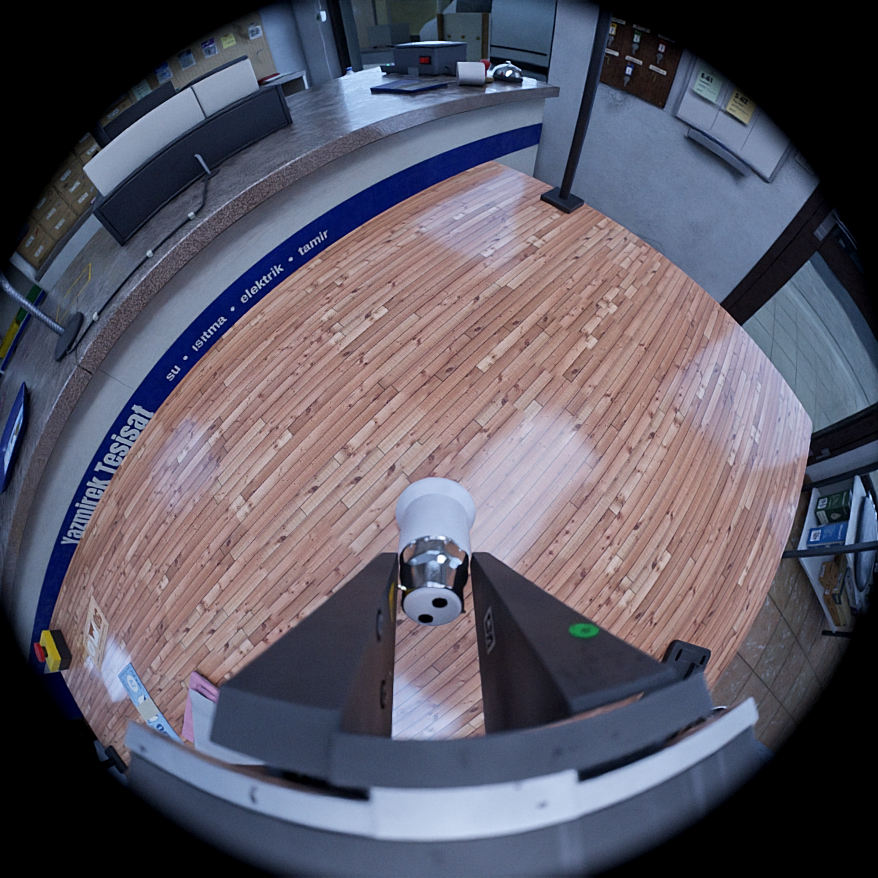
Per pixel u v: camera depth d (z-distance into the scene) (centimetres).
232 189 30.1
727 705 69.9
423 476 31.1
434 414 32.8
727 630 23.5
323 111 39.1
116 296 26.2
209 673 25.1
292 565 29.0
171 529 30.3
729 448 30.0
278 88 29.0
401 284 38.1
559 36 42.5
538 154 104.6
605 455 30.8
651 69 35.5
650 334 34.9
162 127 21.1
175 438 33.7
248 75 23.6
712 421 31.2
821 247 35.6
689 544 27.4
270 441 32.9
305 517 30.4
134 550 29.5
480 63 35.4
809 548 75.9
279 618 27.4
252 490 31.4
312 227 46.0
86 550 29.3
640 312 35.9
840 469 68.3
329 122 35.7
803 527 90.4
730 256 75.4
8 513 17.9
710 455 30.0
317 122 36.4
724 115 31.9
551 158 102.3
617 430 31.5
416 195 44.3
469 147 53.7
